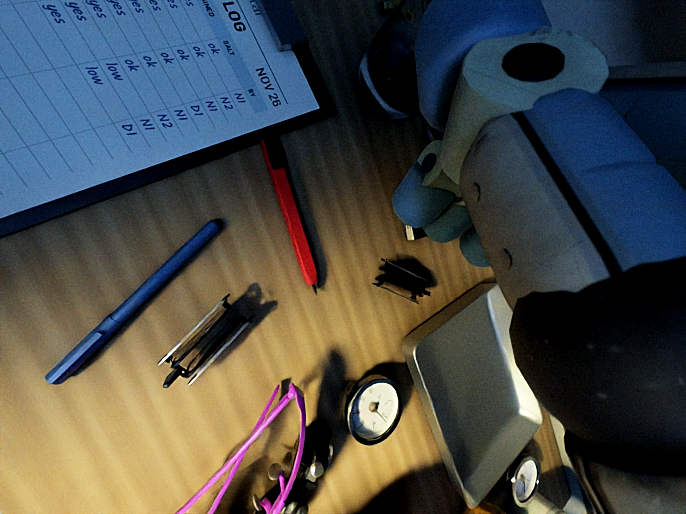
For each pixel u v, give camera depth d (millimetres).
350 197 266
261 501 219
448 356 317
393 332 287
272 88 230
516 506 358
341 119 263
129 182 187
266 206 230
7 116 161
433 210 71
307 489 209
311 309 247
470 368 334
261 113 226
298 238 230
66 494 173
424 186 67
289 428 237
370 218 276
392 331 286
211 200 212
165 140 196
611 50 217
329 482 253
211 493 209
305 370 244
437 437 293
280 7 224
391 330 286
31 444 166
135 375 189
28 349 166
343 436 260
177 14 200
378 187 281
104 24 181
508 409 365
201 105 206
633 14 201
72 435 175
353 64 269
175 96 199
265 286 229
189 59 203
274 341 232
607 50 219
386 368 282
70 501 174
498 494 359
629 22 204
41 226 169
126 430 187
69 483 174
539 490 399
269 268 231
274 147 217
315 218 250
